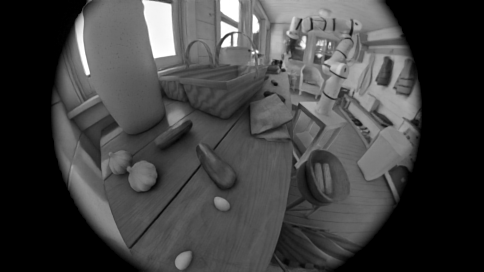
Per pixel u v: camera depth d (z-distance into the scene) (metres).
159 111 0.258
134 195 0.087
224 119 0.282
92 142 0.164
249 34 1.270
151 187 0.109
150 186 0.104
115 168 0.094
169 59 0.494
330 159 0.410
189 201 0.105
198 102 0.297
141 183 0.091
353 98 1.498
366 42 0.830
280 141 0.208
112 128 0.215
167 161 0.158
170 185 0.120
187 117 0.289
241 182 0.136
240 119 0.282
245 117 0.291
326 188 0.300
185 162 0.162
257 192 0.121
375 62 0.810
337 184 0.302
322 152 0.439
